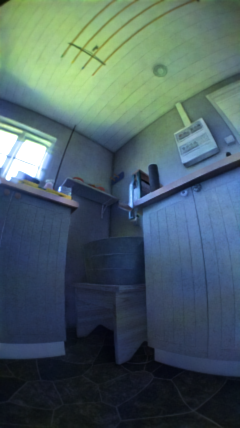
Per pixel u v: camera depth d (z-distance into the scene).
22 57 0.484
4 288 0.451
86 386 0.349
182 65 0.855
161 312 0.587
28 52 0.464
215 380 0.339
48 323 0.548
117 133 1.715
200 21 0.347
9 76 0.608
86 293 0.872
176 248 0.614
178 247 0.608
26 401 0.164
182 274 0.566
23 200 0.609
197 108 1.113
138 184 0.851
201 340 0.433
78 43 0.571
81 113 1.362
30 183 0.655
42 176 1.190
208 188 0.562
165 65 0.875
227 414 0.150
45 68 0.719
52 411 0.169
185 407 0.233
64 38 0.475
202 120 0.981
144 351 0.702
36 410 0.146
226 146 0.870
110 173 1.891
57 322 0.582
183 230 0.609
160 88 1.134
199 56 0.725
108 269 0.808
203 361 0.433
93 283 0.857
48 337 0.520
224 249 0.472
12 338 0.393
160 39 0.606
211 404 0.217
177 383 0.375
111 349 0.724
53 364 0.454
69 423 0.142
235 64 0.694
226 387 0.277
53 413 0.162
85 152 1.649
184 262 0.573
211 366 0.402
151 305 0.632
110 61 0.821
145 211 0.793
